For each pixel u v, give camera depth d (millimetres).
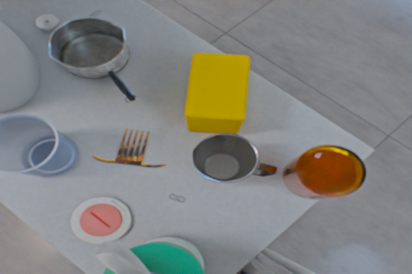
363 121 1638
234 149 618
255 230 623
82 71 660
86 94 695
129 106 689
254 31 1771
